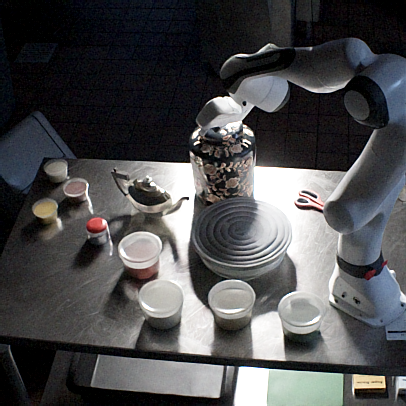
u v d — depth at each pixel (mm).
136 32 4987
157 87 4518
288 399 2632
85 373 2697
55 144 2961
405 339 2032
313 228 2351
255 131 4176
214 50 4375
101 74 4654
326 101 4332
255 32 4259
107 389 2562
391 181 1810
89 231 2319
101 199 2497
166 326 2097
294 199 2446
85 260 2309
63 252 2338
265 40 4284
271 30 4215
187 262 2281
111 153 4106
